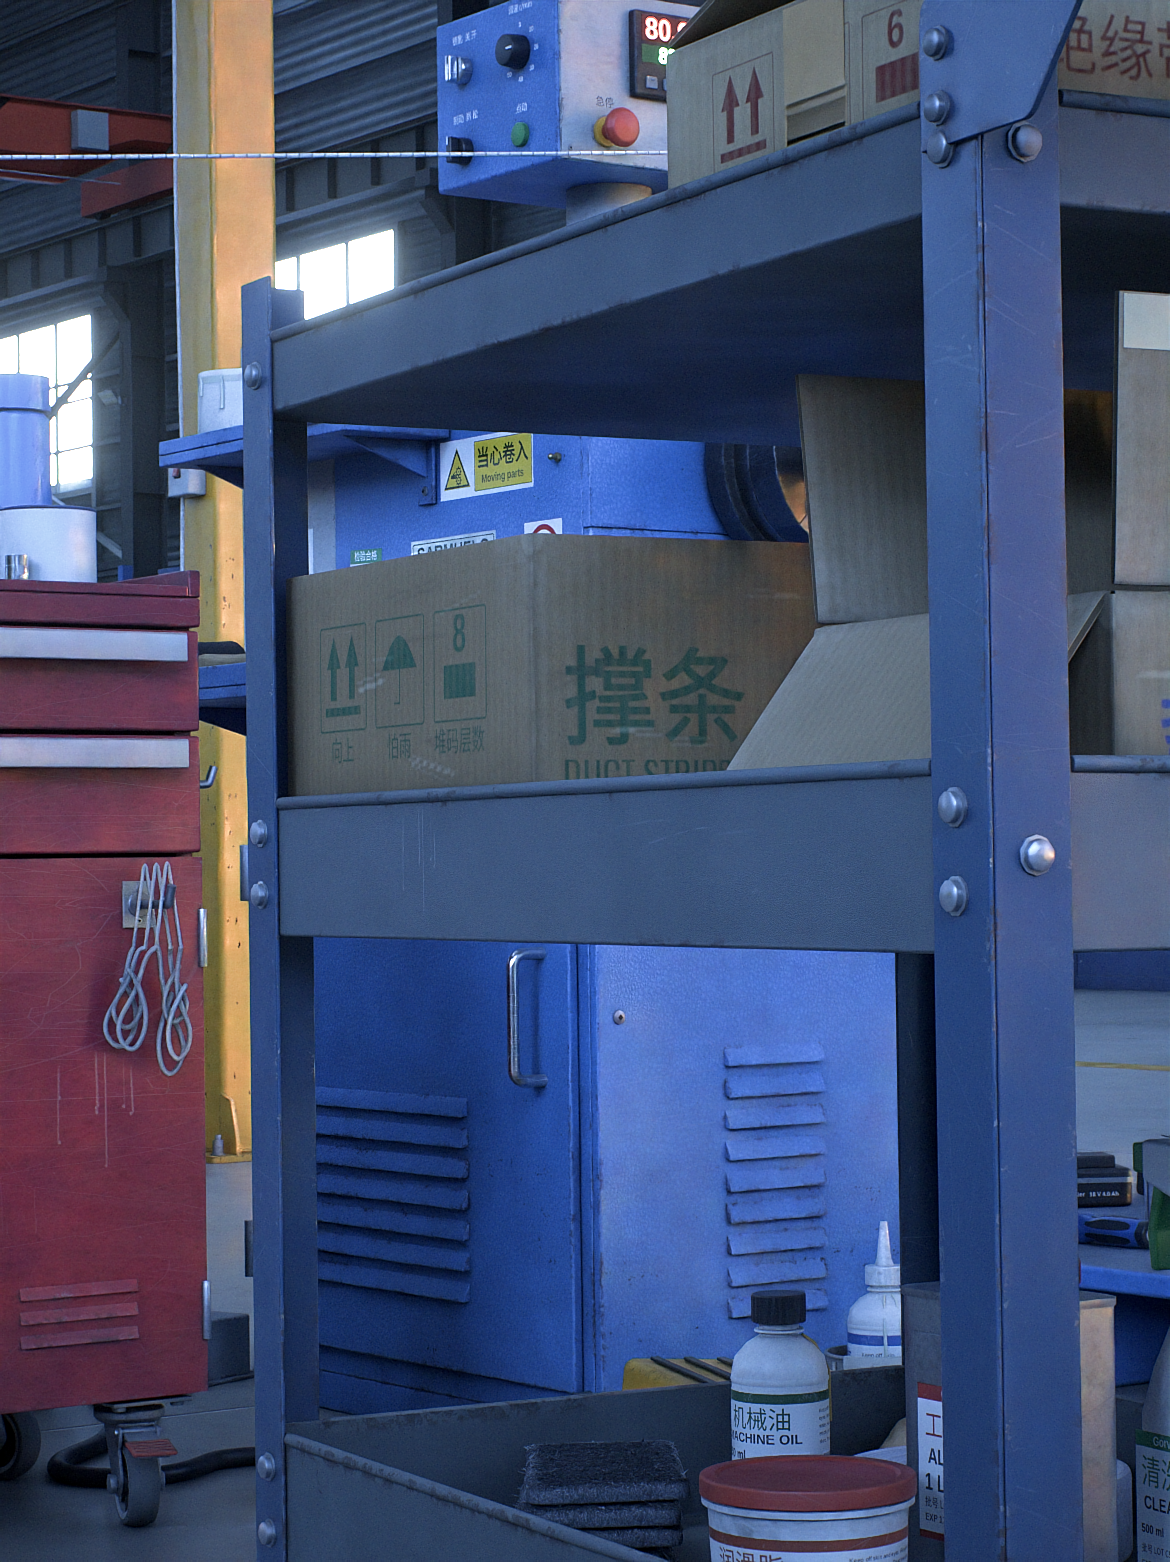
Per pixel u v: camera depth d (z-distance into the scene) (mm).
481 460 3482
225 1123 6918
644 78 3563
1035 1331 1391
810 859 1510
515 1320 3411
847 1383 2221
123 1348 3031
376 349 1898
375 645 1934
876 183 1463
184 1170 3069
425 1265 3525
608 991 3334
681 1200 3378
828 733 1570
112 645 3010
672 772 1815
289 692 2034
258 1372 2036
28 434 3237
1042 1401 1392
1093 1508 1786
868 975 3522
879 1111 3525
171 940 3068
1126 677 1452
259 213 7031
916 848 1437
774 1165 3445
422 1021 3543
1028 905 1395
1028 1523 1387
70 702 3020
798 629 1854
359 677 1952
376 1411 3632
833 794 1493
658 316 1688
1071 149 1419
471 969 3473
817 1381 2116
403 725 1903
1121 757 1419
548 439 3391
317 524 3729
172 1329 3058
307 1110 2059
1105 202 1426
